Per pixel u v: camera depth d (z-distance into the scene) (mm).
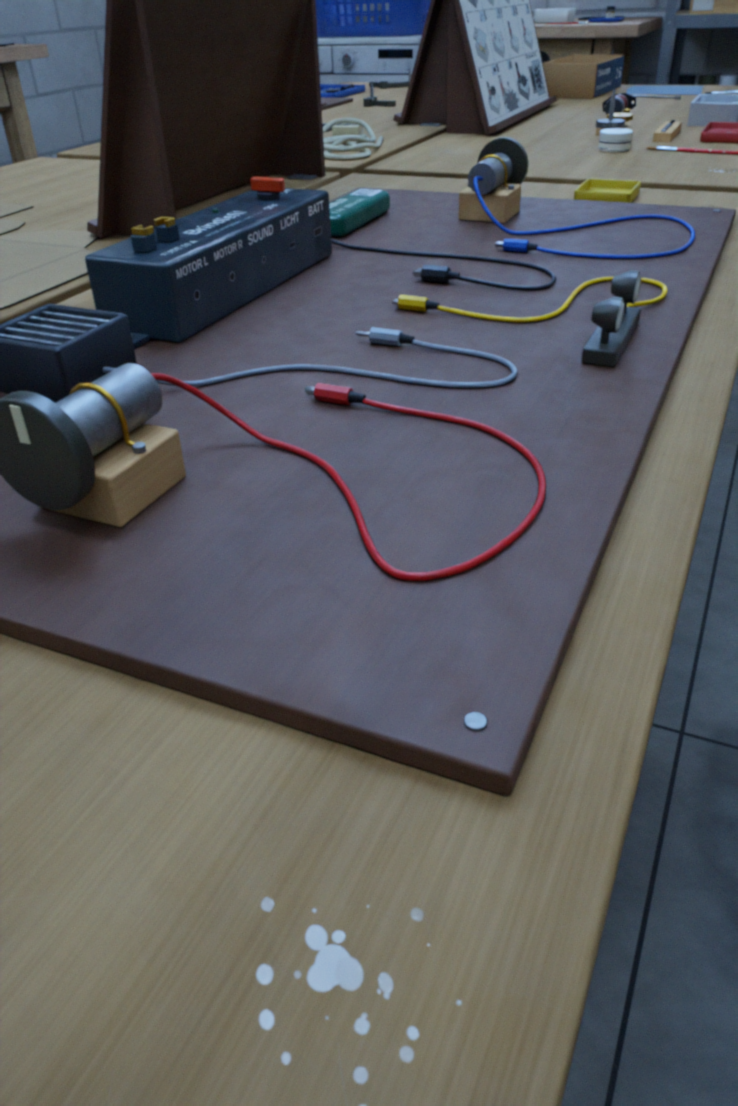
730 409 2382
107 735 330
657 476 484
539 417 526
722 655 1535
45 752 324
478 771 297
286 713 326
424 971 248
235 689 333
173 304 638
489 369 593
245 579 393
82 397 422
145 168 936
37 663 367
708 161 1258
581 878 271
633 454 482
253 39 1071
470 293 736
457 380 579
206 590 387
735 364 617
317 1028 235
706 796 1275
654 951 1077
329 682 334
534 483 458
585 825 288
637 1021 1006
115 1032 236
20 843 290
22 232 1030
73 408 414
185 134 1035
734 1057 970
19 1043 235
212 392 576
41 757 322
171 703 344
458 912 263
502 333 651
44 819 298
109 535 429
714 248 827
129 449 442
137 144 925
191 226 713
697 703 1437
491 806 296
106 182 943
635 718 329
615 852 279
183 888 273
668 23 3057
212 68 1022
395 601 376
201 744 325
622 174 1200
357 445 503
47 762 320
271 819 295
